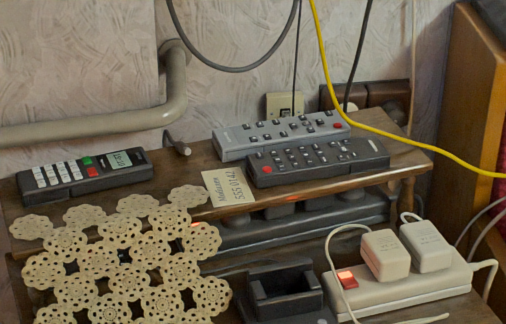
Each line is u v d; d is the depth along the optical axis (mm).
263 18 1304
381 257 1106
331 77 1373
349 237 1256
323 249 1235
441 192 1445
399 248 1119
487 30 1247
